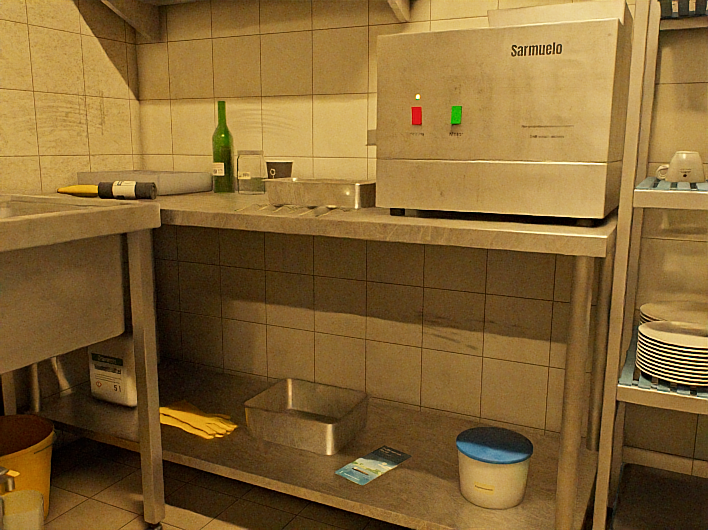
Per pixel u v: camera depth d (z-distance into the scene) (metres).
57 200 1.742
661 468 1.828
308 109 2.130
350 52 2.032
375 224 1.390
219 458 1.769
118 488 1.995
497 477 1.506
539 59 1.292
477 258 1.962
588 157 1.283
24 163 2.035
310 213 1.549
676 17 1.585
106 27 2.272
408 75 1.417
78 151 2.213
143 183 1.853
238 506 1.900
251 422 1.882
